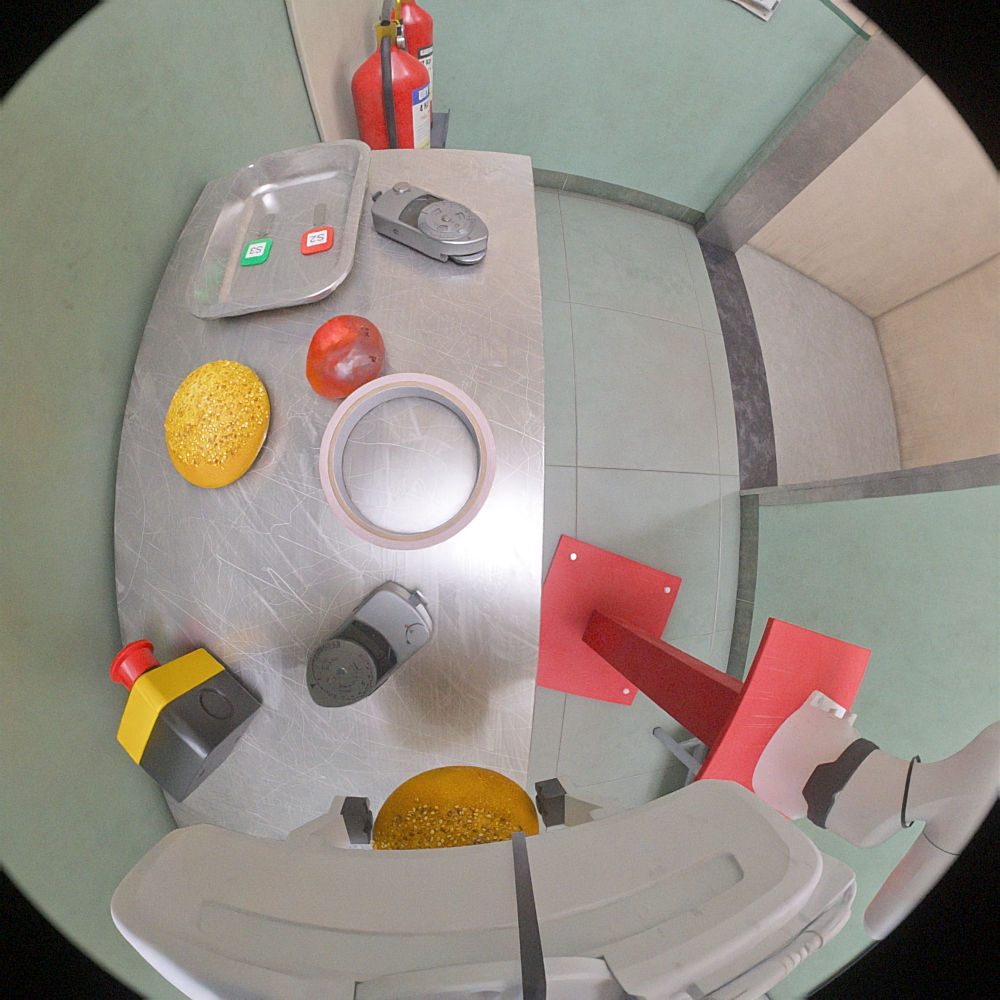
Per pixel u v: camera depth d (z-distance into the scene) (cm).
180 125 14.3
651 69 53.5
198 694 14.5
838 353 125.7
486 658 20.0
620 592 104.6
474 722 19.6
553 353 110.5
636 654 73.2
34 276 8.0
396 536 18.4
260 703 18.6
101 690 14.7
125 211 13.8
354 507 19.7
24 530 10.3
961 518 28.1
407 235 20.2
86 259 12.0
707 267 120.1
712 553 109.4
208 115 16.8
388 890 5.8
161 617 18.4
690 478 110.8
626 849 6.8
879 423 126.0
